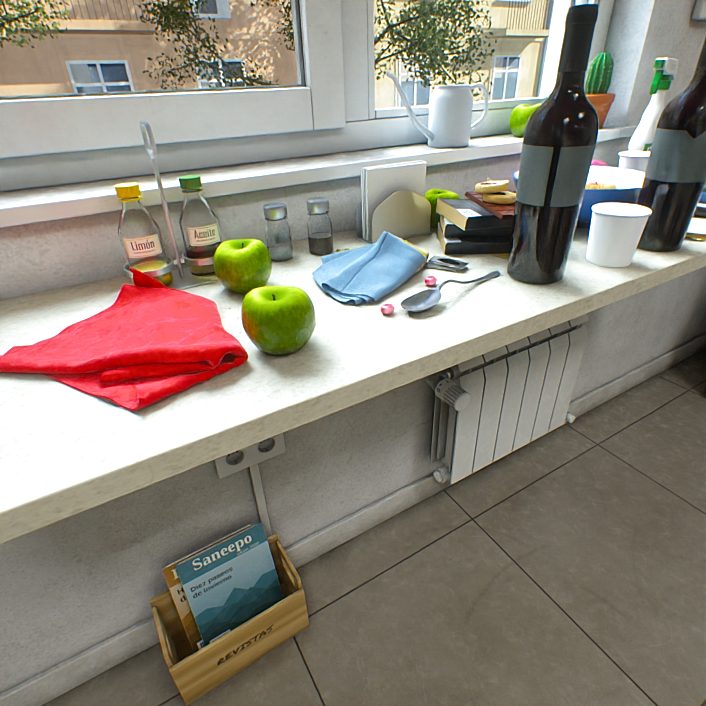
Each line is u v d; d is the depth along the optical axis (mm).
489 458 1295
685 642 1045
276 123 798
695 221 846
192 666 924
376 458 1228
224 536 1060
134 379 444
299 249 781
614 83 1149
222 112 747
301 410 413
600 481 1463
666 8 1057
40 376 459
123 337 496
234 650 978
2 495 325
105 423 391
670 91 1196
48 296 638
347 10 796
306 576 1215
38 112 630
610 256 654
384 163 824
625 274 637
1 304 619
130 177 738
